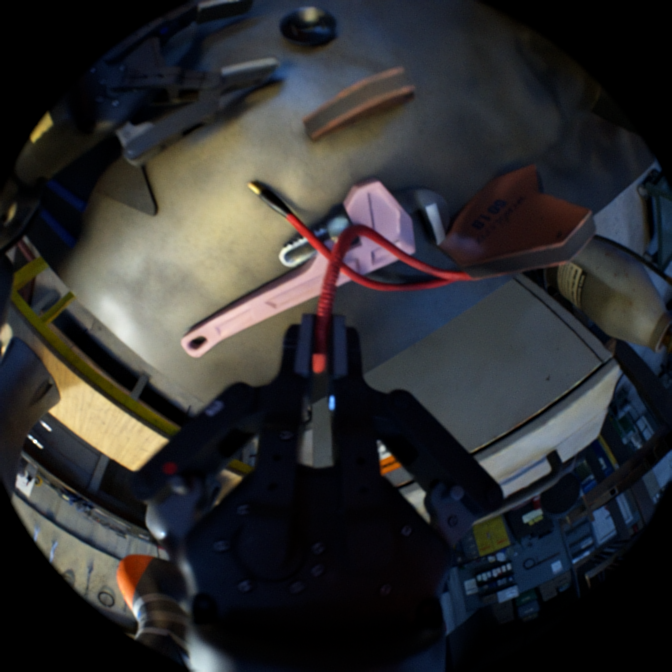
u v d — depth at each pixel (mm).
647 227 936
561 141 150
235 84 105
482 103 142
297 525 64
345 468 73
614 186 165
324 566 56
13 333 330
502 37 94
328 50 120
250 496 64
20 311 321
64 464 707
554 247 109
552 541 3444
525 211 135
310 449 1948
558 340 302
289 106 148
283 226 203
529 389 297
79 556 661
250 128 155
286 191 187
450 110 150
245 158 168
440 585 51
